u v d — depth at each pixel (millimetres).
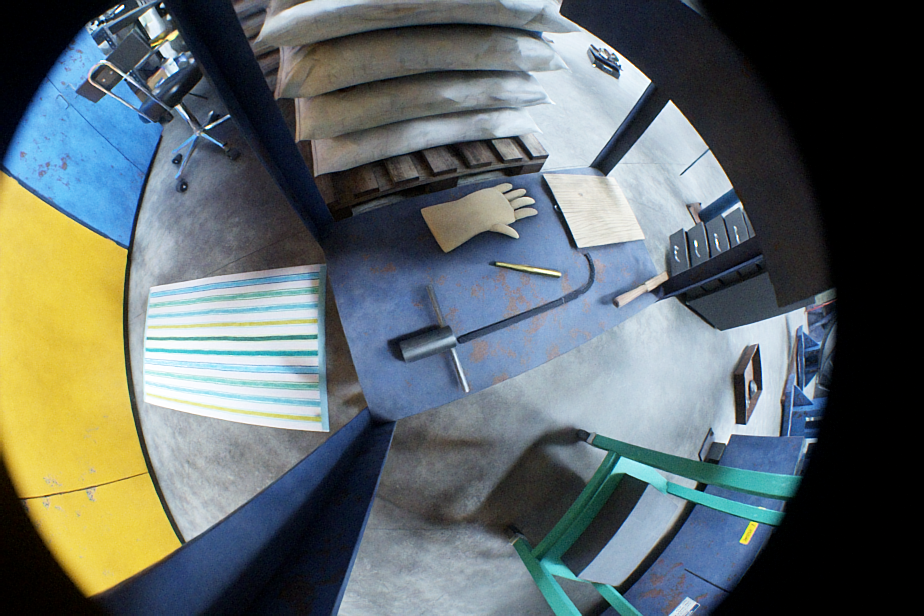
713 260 339
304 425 703
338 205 718
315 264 808
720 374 664
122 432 547
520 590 540
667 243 811
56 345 327
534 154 726
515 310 542
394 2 241
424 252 573
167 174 970
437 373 519
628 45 101
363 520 143
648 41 76
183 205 902
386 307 549
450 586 566
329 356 749
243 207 872
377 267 568
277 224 847
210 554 58
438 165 714
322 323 766
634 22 70
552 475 651
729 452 436
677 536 404
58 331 347
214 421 706
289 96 389
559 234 578
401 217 592
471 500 647
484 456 677
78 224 459
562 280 553
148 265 845
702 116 79
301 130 499
